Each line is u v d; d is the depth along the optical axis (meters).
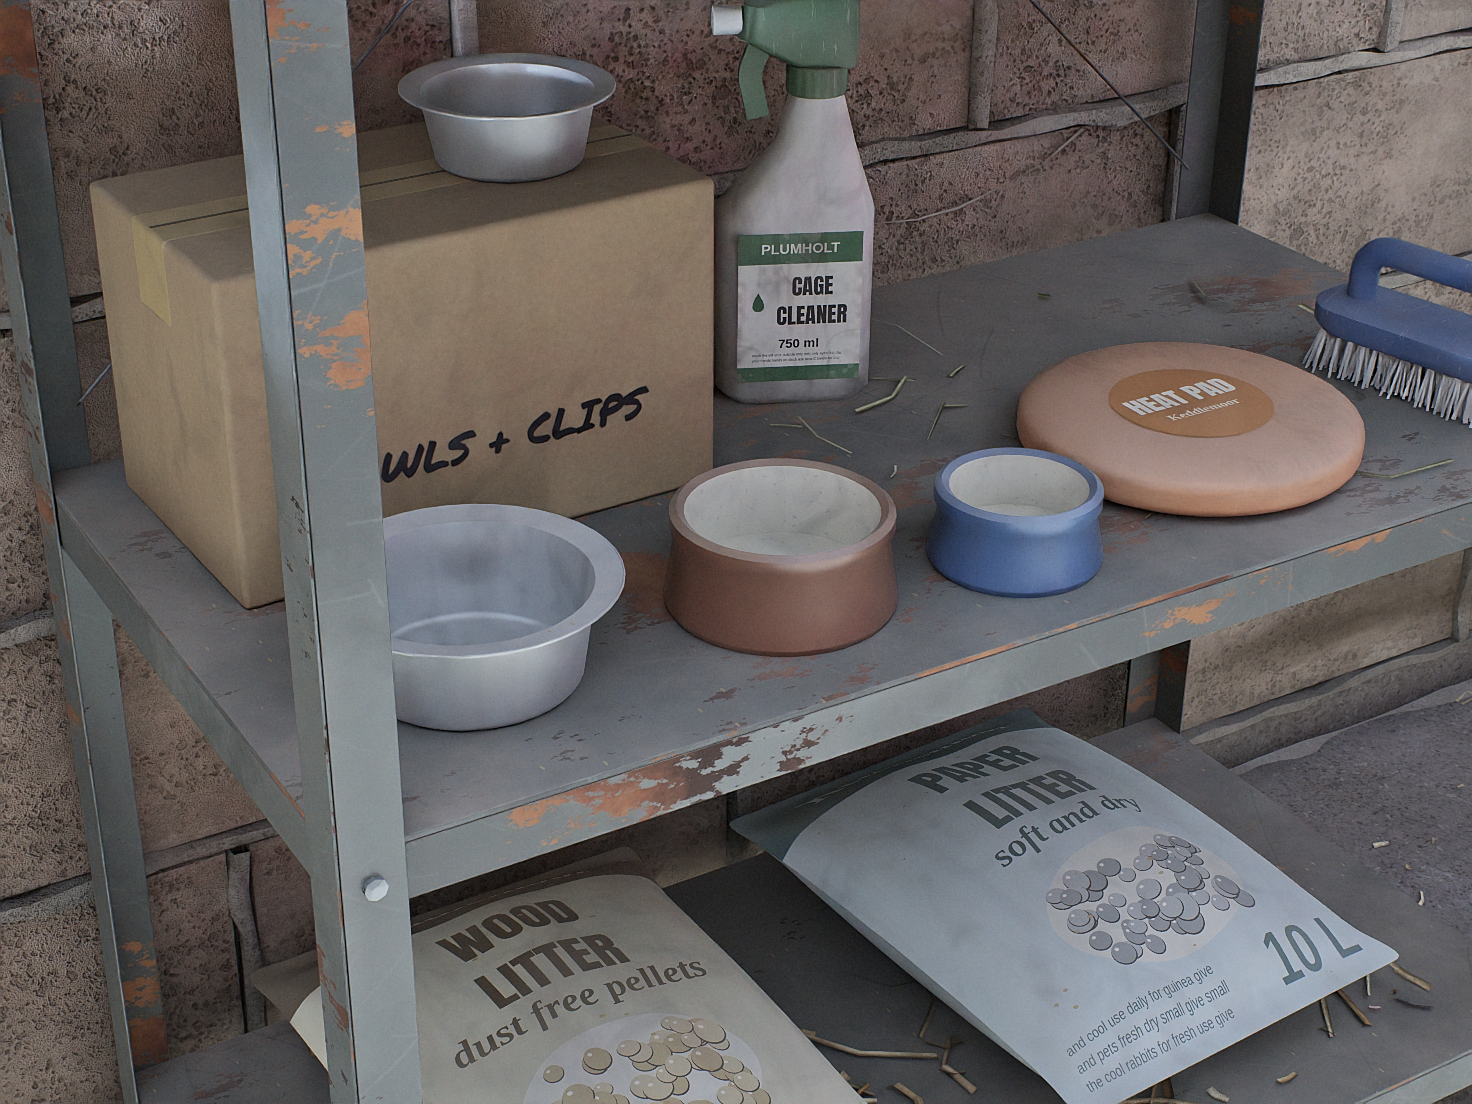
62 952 1.621
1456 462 1.465
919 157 1.727
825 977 1.748
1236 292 1.706
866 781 1.800
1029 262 1.754
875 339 1.625
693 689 1.222
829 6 1.425
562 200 1.308
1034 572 1.303
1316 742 2.254
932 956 1.650
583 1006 1.517
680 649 1.257
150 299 1.286
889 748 1.963
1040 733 1.862
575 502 1.380
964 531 1.310
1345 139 1.949
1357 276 1.559
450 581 1.273
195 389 1.262
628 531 1.374
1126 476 1.385
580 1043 1.489
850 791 1.791
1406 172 2.004
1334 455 1.405
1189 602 1.329
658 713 1.201
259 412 1.241
